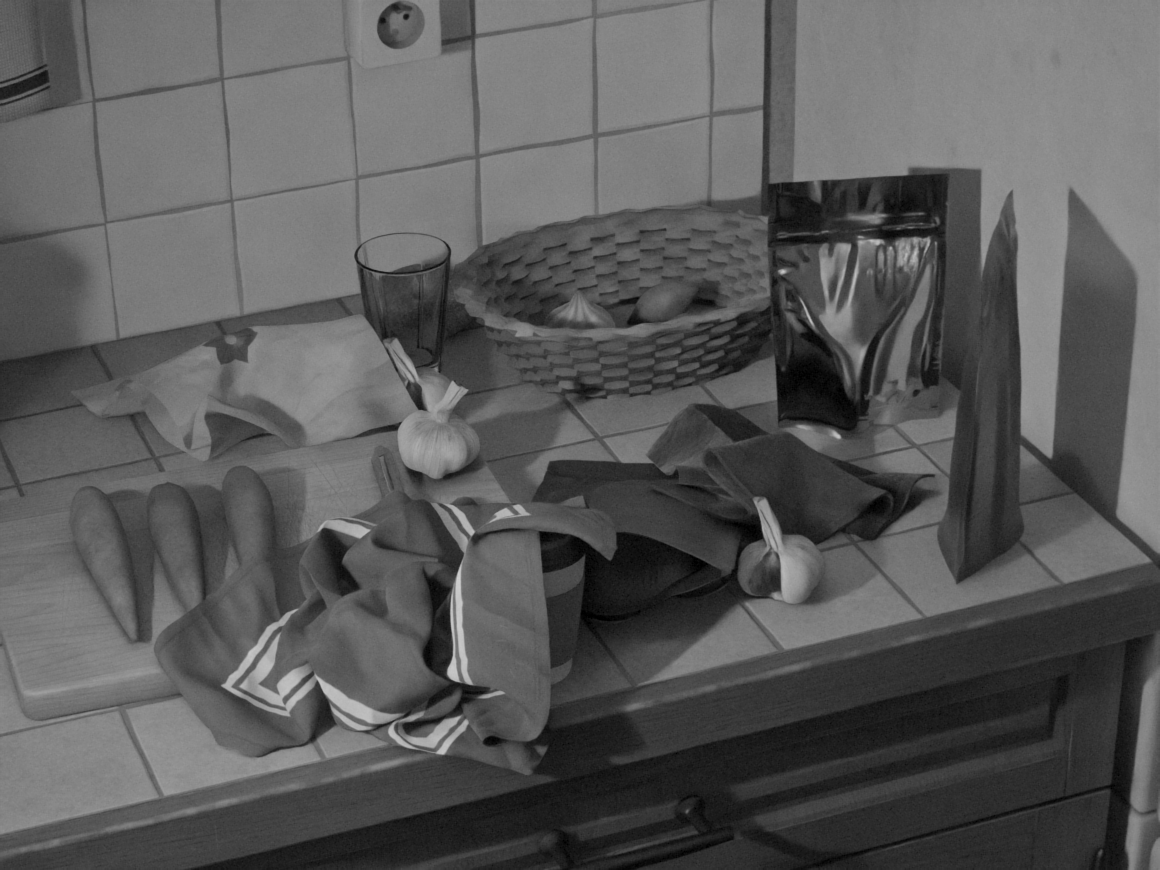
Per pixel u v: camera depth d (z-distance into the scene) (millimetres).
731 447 1888
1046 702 1879
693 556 1778
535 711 1667
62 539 1884
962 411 1798
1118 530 1895
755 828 1839
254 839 1666
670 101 2254
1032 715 1874
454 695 1704
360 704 1687
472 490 1914
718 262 2180
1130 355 1835
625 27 2210
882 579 1828
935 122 2034
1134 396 1840
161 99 2111
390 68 2160
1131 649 1909
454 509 1841
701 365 2061
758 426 2018
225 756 1690
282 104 2145
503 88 2200
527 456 1997
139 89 2101
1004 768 1887
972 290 2031
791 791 1836
